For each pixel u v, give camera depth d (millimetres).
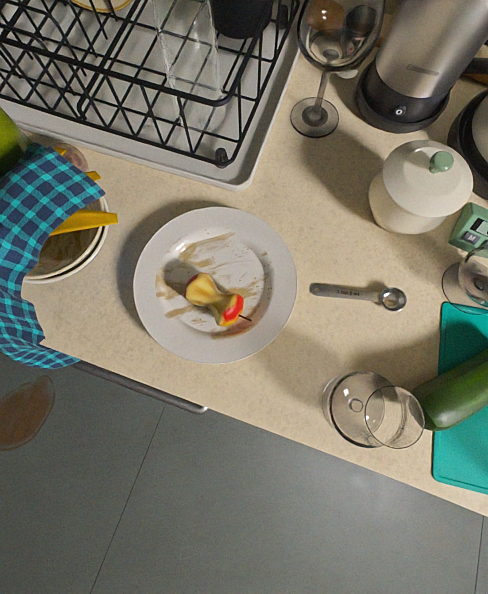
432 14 315
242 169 431
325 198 423
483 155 398
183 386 365
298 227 413
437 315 383
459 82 467
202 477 1172
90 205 370
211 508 1148
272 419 356
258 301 375
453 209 334
